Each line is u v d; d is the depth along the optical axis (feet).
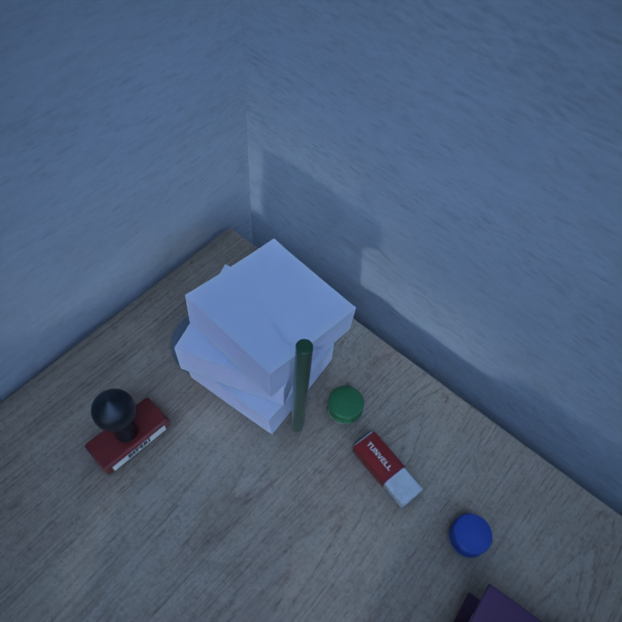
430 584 1.402
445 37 1.125
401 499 1.470
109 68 1.254
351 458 1.560
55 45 1.126
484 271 1.473
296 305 1.402
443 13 1.095
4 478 1.475
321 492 1.506
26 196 1.284
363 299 1.956
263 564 1.403
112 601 1.340
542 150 1.141
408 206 1.507
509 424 1.848
